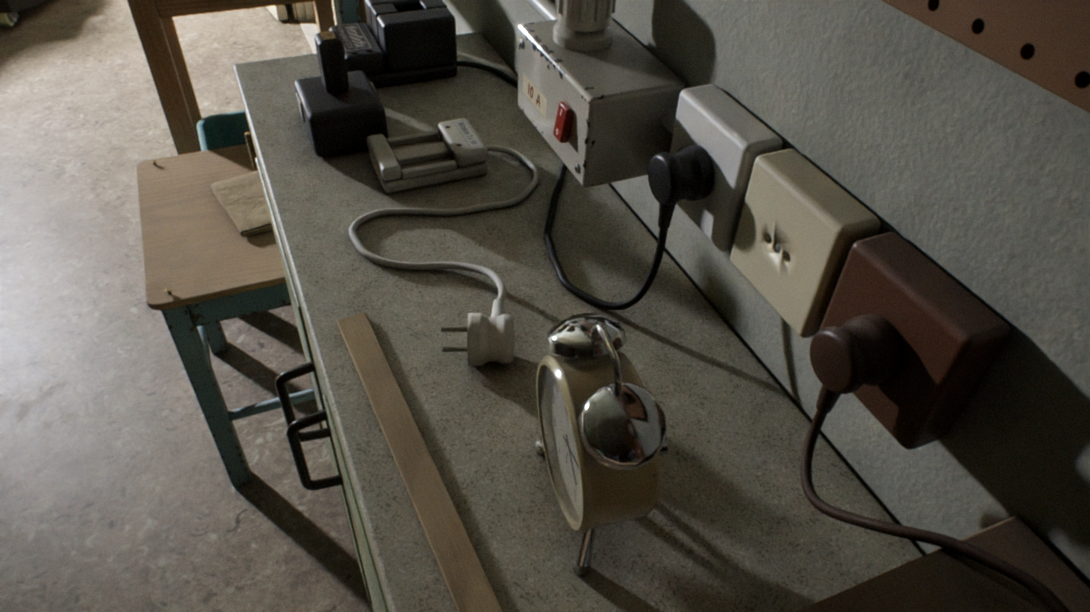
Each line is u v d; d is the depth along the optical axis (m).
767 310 0.547
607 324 0.411
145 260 1.157
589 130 0.557
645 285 0.575
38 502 1.363
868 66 0.408
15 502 1.361
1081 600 0.351
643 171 0.603
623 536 0.455
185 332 1.141
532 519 0.461
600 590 0.430
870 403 0.424
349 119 0.725
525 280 0.622
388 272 0.622
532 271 0.630
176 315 1.116
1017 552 0.367
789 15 0.454
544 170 0.742
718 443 0.509
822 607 0.343
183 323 1.130
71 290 1.766
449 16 0.829
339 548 1.320
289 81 0.853
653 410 0.373
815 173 0.453
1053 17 0.291
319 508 1.376
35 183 2.066
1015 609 0.346
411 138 0.737
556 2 0.596
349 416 0.513
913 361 0.387
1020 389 0.370
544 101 0.619
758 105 0.501
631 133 0.573
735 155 0.484
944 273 0.390
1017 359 0.368
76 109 2.357
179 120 1.414
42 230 1.921
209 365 1.208
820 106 0.449
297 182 0.710
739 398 0.538
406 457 0.486
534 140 0.782
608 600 0.426
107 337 1.662
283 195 0.695
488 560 0.441
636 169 0.598
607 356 0.414
